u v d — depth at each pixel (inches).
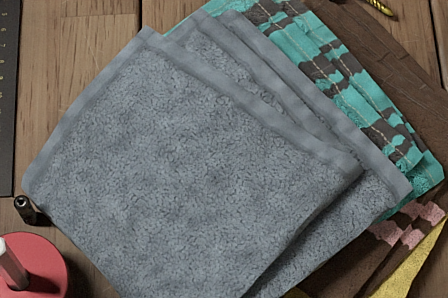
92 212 19.31
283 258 18.30
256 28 20.30
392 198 18.59
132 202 18.98
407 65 21.50
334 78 20.06
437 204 19.82
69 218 19.52
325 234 18.42
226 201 18.56
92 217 19.28
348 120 19.37
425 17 22.09
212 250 18.26
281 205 18.32
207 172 18.78
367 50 21.48
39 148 20.95
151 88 19.81
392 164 18.85
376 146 19.10
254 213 18.37
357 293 19.07
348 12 22.03
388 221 19.47
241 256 18.00
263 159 18.78
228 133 18.99
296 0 21.40
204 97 19.36
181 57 19.97
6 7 22.12
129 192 19.05
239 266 17.92
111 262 18.98
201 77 19.59
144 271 18.63
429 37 21.90
